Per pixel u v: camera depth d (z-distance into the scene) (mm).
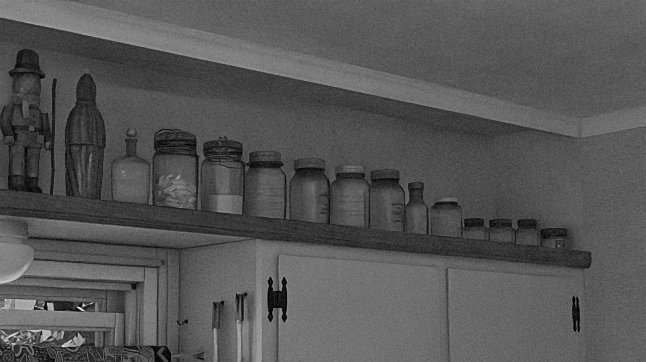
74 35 2616
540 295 3290
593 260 3438
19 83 2350
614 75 3002
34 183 2347
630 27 2591
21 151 2333
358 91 2923
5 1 2302
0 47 2648
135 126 2861
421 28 2585
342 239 2802
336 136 3296
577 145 3517
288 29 2584
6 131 2311
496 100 3233
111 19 2449
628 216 3368
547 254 3308
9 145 2333
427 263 3021
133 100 2866
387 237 2901
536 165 3618
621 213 3385
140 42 2509
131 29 2489
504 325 3174
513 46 2732
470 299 3096
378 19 2518
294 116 3202
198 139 2981
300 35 2630
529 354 3228
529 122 3350
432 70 2938
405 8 2445
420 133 3524
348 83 2896
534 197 3612
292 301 2696
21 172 2331
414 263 2990
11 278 2381
